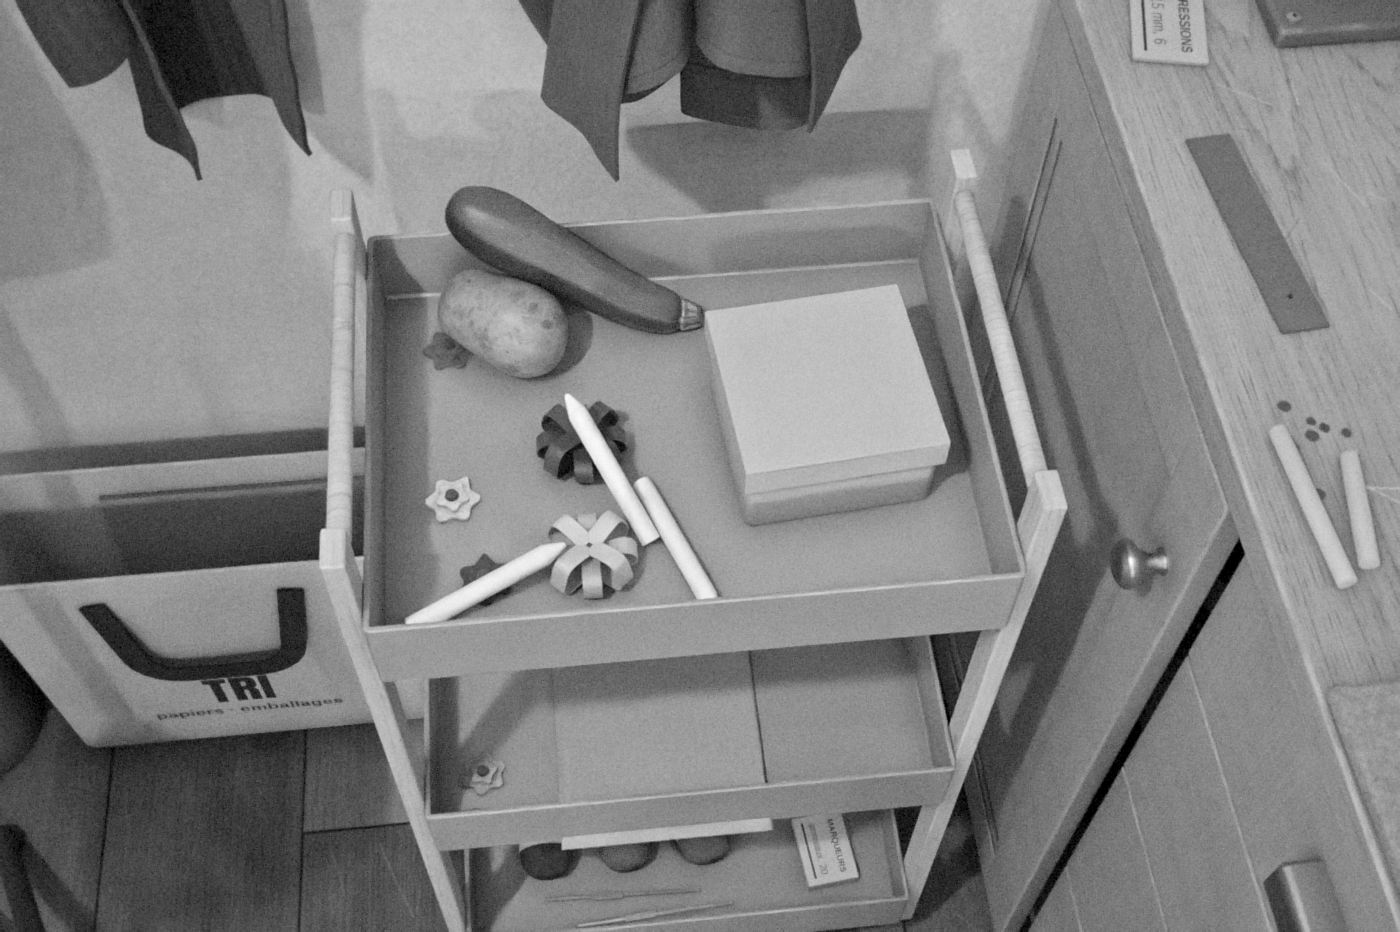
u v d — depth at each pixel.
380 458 1.096
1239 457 0.899
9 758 1.724
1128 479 1.098
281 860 1.691
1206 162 1.021
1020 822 1.439
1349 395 0.924
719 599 0.992
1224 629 0.990
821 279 1.220
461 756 1.323
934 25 1.236
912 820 1.725
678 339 1.186
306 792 1.732
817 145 1.330
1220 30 1.093
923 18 1.229
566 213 1.365
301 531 1.624
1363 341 0.946
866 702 1.355
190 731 1.742
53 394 1.494
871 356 1.087
